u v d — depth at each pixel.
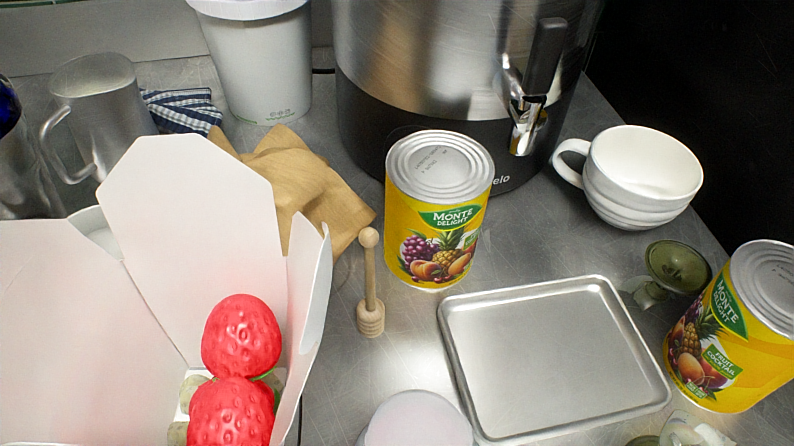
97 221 0.377
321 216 0.397
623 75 0.655
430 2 0.329
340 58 0.427
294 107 0.526
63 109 0.395
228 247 0.278
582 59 0.406
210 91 0.565
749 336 0.282
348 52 0.406
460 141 0.367
